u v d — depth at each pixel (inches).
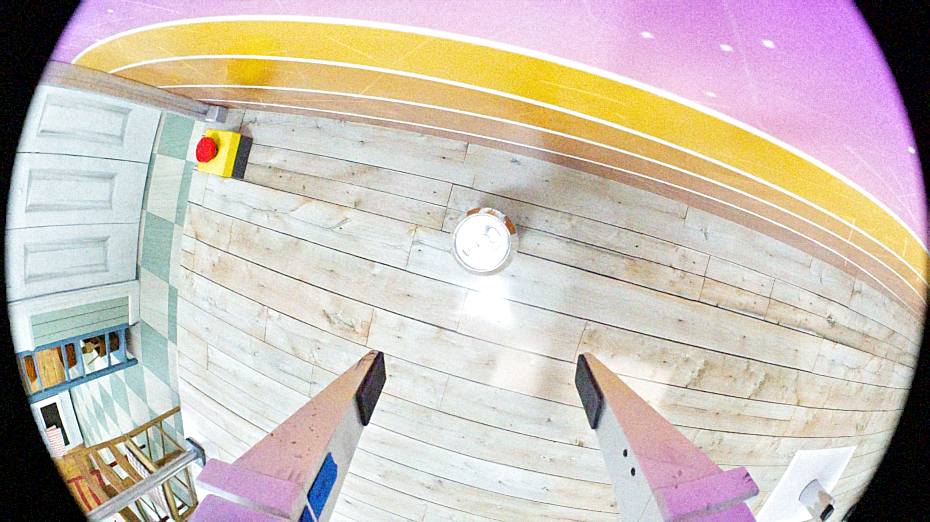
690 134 7.98
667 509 2.34
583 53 6.03
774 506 16.43
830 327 15.46
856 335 14.91
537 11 5.03
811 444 15.84
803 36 2.60
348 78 11.06
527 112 10.83
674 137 8.65
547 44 6.11
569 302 18.20
